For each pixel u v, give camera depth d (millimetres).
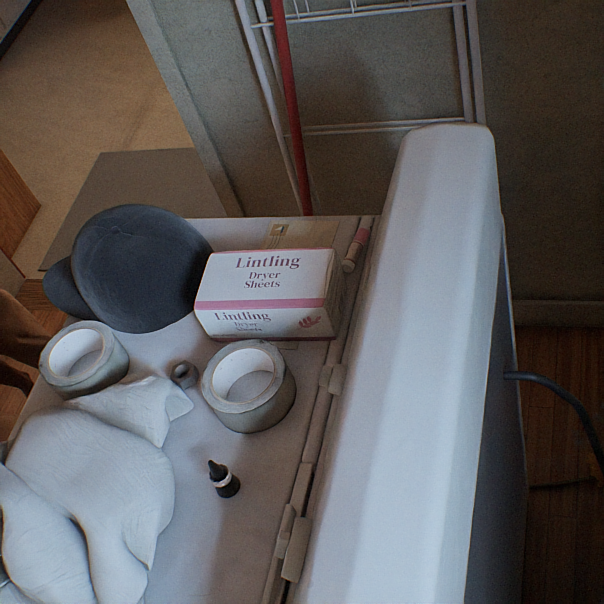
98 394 956
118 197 2793
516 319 2031
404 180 893
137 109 3111
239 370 980
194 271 1072
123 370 1032
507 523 1236
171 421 975
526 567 1674
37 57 3575
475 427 828
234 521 870
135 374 972
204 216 2614
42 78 3448
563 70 1435
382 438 693
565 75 1443
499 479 1100
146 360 1046
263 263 997
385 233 856
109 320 1076
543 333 2014
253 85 1620
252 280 984
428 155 899
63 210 2837
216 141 1772
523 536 1585
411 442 687
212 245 1149
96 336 1051
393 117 1608
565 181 1644
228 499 889
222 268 1010
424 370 729
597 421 1832
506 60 1445
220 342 1033
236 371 979
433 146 905
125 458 827
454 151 895
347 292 1029
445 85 1518
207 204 2647
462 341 751
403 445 686
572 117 1513
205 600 824
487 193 875
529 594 1640
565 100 1486
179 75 1626
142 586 789
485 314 885
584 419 1134
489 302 919
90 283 1047
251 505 877
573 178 1633
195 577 842
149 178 2814
